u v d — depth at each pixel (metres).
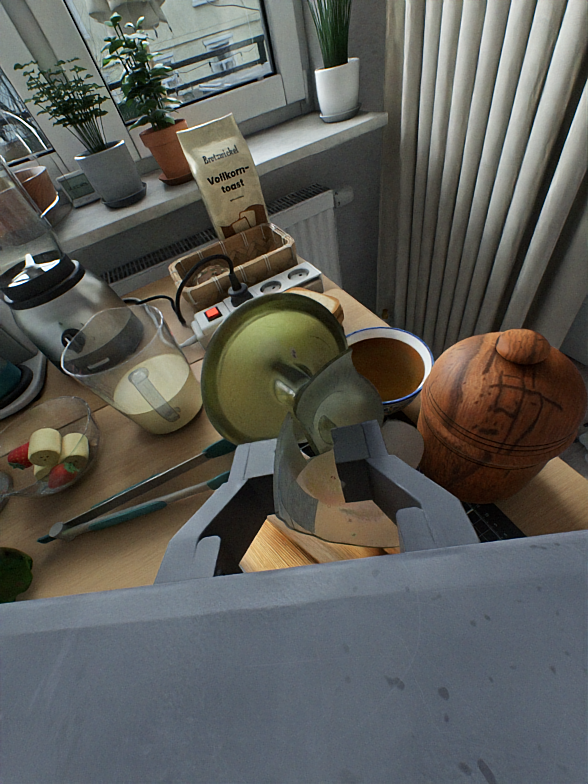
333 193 0.955
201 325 0.506
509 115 0.571
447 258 0.844
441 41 0.603
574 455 1.011
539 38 0.477
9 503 0.409
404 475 0.074
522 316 0.746
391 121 0.815
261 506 0.093
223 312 0.517
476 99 0.593
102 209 0.742
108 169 0.658
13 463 0.391
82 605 0.059
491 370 0.209
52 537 0.352
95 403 0.501
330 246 1.023
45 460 0.382
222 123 0.581
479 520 0.286
